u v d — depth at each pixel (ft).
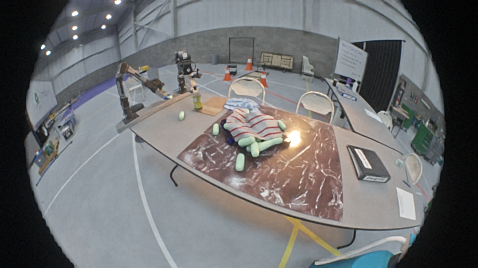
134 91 13.418
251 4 16.109
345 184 1.366
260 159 1.869
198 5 19.506
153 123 2.668
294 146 2.075
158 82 2.906
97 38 27.682
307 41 15.991
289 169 1.698
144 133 2.362
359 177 1.376
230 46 22.875
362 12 7.027
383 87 4.887
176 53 2.761
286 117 2.841
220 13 19.420
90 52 27.973
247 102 3.202
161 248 2.138
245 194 1.433
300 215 1.152
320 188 1.392
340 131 2.431
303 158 1.849
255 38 19.860
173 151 1.987
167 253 2.059
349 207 1.065
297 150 1.996
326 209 1.134
